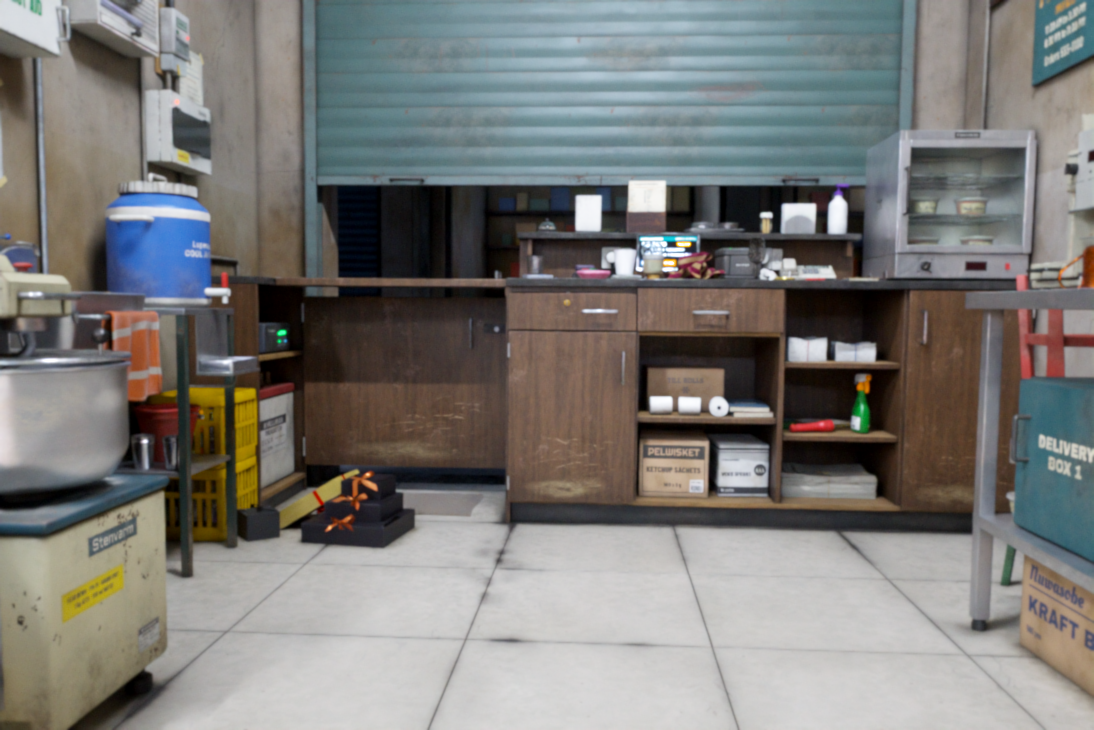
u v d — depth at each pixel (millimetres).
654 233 3670
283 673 1999
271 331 3588
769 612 2431
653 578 2727
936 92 3896
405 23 3969
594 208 3756
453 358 3861
